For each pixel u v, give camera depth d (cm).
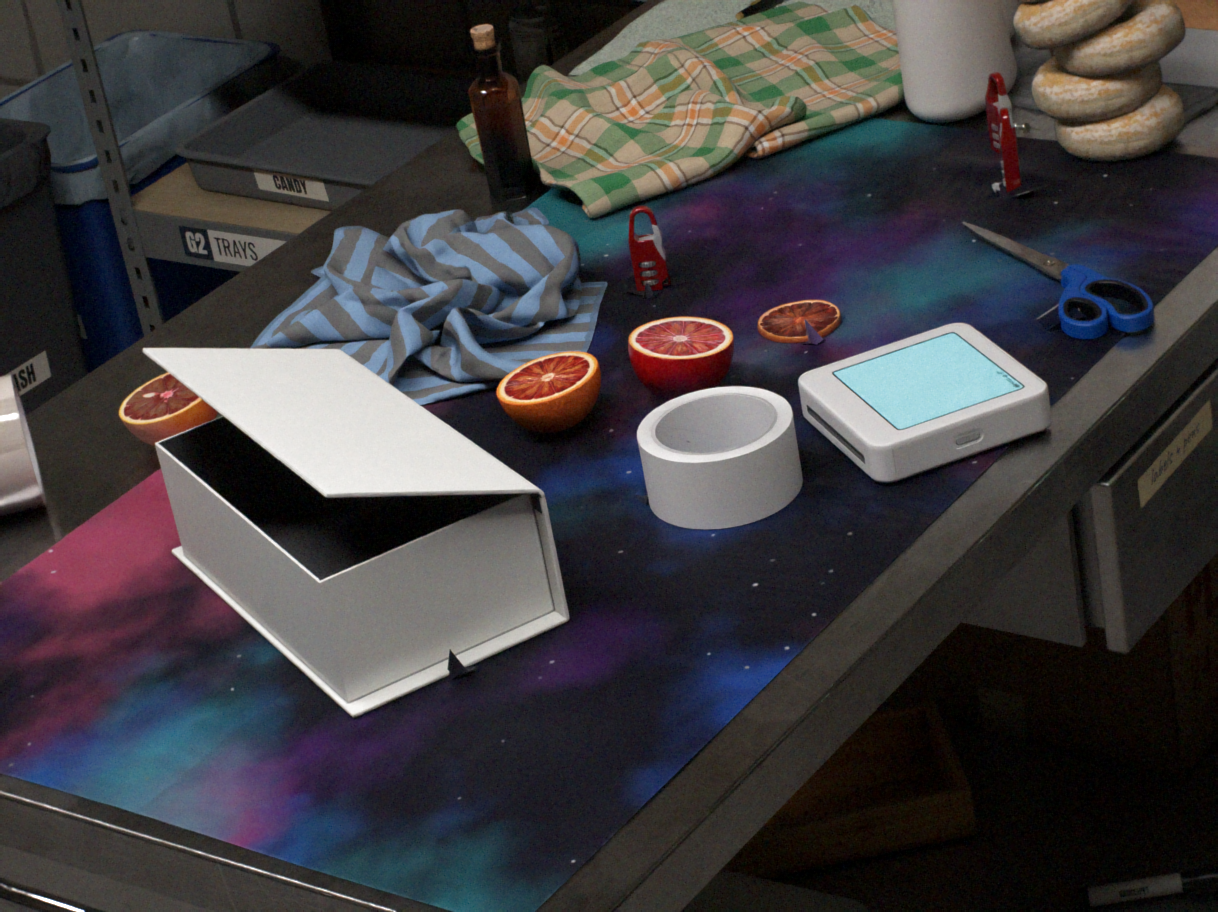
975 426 200.2
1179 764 277.8
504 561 189.6
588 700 183.7
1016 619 215.4
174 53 418.1
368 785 179.8
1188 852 269.2
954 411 200.8
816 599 189.4
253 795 181.0
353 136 379.1
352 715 186.2
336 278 235.7
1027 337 214.9
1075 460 201.6
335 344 230.0
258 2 412.1
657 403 215.5
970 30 245.6
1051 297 219.6
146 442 220.7
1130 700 277.7
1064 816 276.8
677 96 257.9
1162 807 275.5
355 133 379.9
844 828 274.0
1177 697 275.0
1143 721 277.9
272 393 197.2
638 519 201.8
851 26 269.8
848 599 188.8
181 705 191.1
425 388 222.8
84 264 390.9
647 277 230.9
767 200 242.6
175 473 201.6
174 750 186.7
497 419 217.5
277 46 407.3
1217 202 228.6
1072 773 282.3
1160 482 211.3
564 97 259.8
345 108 387.9
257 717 188.4
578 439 212.8
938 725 283.2
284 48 413.4
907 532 194.6
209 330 239.2
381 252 236.3
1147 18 233.2
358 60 403.8
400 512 206.8
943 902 268.9
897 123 251.6
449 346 225.9
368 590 185.3
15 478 212.5
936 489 198.7
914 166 243.5
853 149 248.5
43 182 372.8
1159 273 220.1
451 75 377.1
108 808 182.5
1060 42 233.4
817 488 200.8
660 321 216.2
